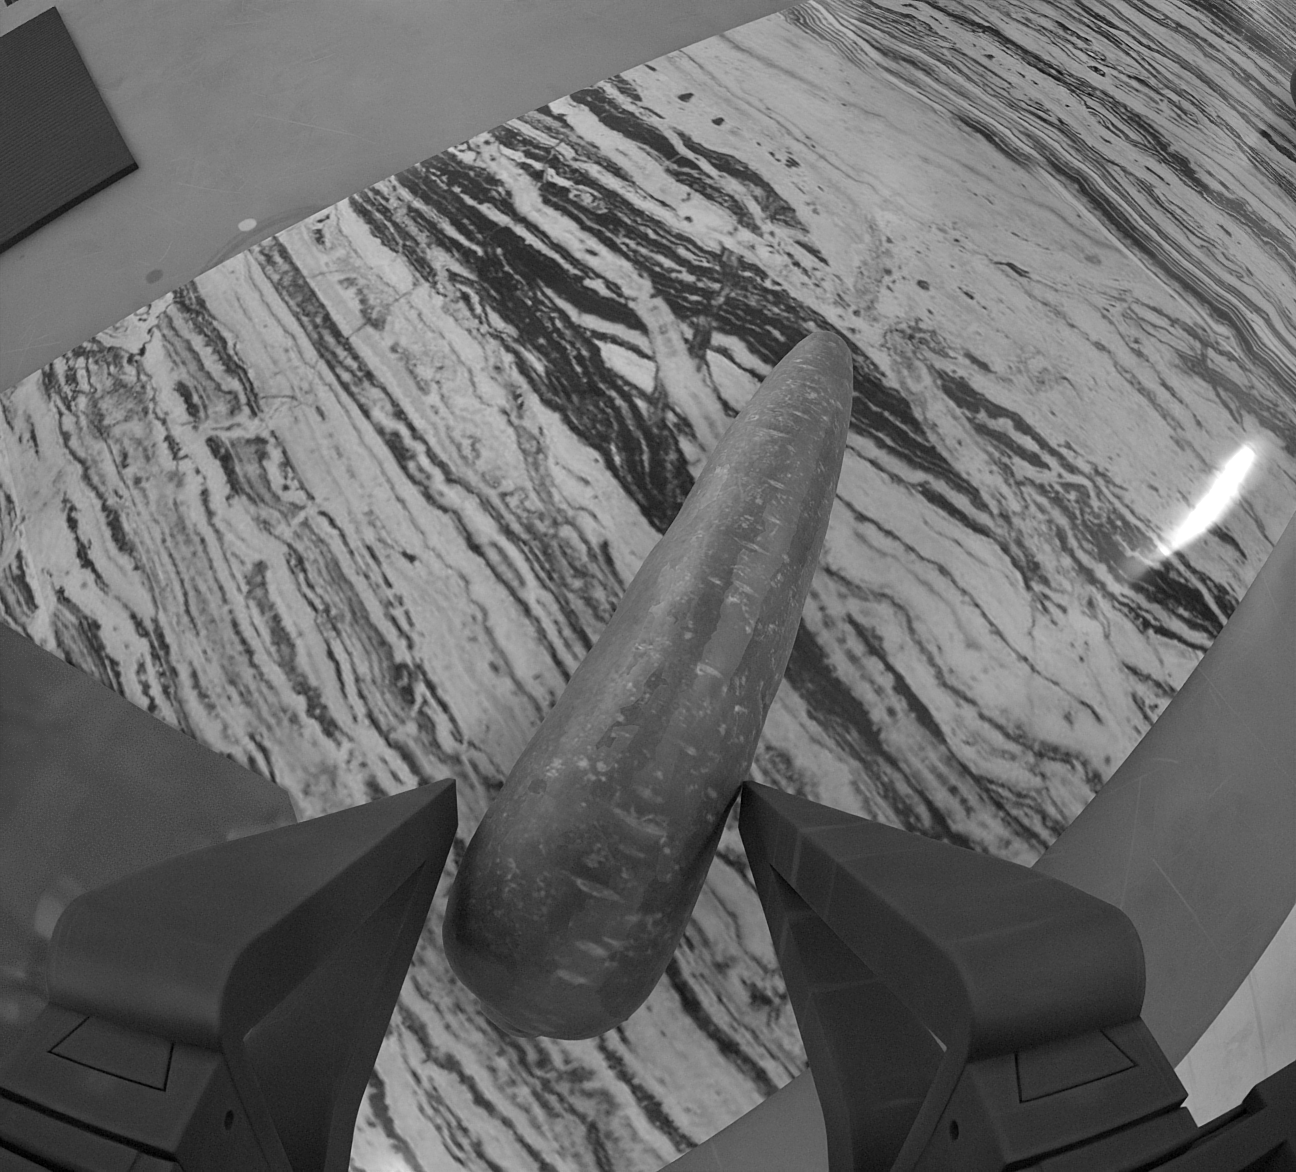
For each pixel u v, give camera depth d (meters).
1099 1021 0.050
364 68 0.291
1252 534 0.168
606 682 0.129
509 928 0.105
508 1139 0.116
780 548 0.144
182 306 0.227
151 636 0.173
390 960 0.097
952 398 0.196
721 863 0.143
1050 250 0.222
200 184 0.261
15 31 0.343
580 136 0.256
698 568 0.139
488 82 0.280
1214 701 0.150
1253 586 0.164
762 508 0.148
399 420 0.201
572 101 0.266
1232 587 0.161
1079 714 0.151
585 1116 0.118
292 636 0.172
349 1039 0.084
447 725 0.161
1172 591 0.163
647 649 0.131
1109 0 0.309
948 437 0.190
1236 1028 0.195
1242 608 0.161
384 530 0.185
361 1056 0.084
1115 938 0.054
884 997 0.086
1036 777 0.145
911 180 0.239
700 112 0.260
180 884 0.072
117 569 0.182
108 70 0.312
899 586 0.171
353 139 0.268
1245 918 0.121
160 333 0.222
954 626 0.165
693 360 0.206
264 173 0.261
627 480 0.189
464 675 0.166
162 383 0.212
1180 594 0.162
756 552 0.142
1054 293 0.213
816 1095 0.119
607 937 0.104
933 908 0.068
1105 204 0.233
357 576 0.179
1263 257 0.219
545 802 0.117
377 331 0.217
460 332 0.215
